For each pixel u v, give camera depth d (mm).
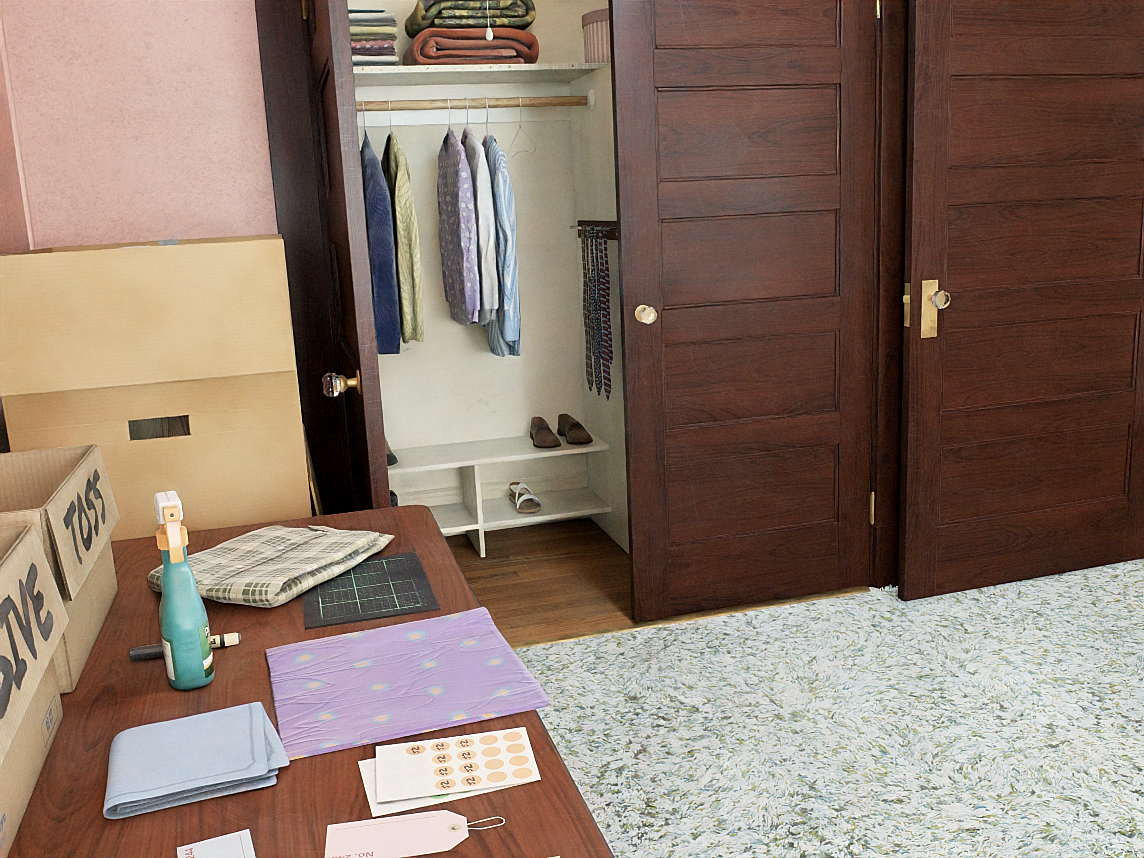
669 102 2828
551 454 3758
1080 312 3123
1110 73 2993
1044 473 3215
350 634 1275
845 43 2919
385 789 941
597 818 2150
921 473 3067
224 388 1968
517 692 1112
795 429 3113
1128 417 3254
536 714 1074
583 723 2540
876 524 3233
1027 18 2894
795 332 3051
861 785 2217
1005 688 2606
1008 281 3042
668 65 2795
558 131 3870
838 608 3163
